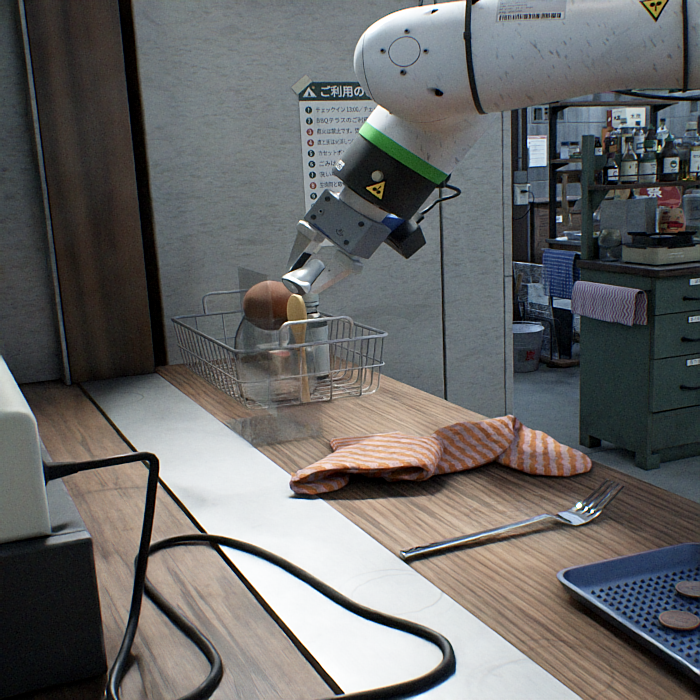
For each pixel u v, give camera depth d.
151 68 1.450
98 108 1.288
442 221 1.707
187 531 0.781
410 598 0.641
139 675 0.560
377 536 0.750
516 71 0.774
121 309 1.355
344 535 0.755
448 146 0.939
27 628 0.530
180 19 1.453
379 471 0.849
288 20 1.521
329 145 1.589
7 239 1.315
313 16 1.536
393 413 1.116
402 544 0.732
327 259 1.630
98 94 1.284
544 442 0.948
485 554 0.708
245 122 1.525
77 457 0.998
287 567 0.691
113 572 0.706
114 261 1.337
